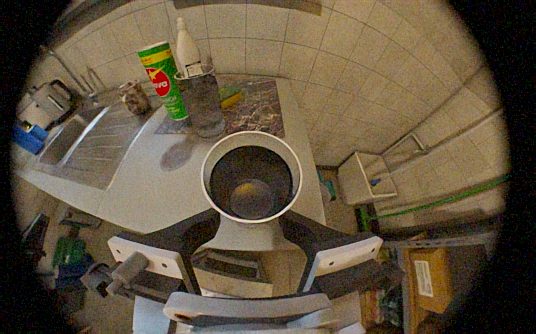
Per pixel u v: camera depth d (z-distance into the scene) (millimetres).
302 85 498
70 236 482
